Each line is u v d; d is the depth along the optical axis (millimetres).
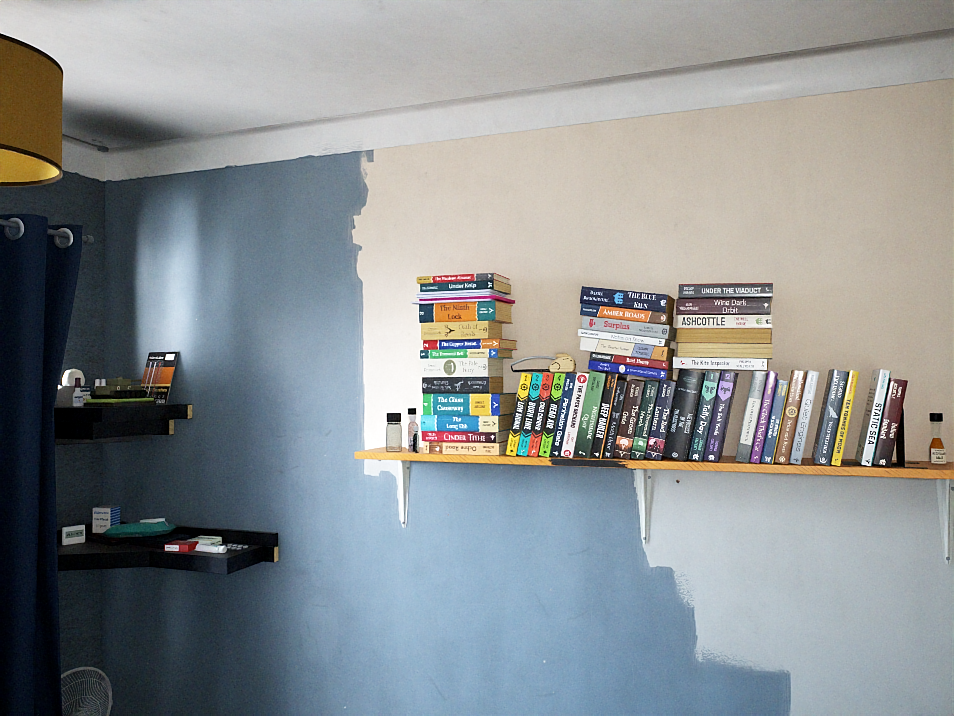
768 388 1672
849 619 1755
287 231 2307
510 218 2063
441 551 2108
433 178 2145
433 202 2143
